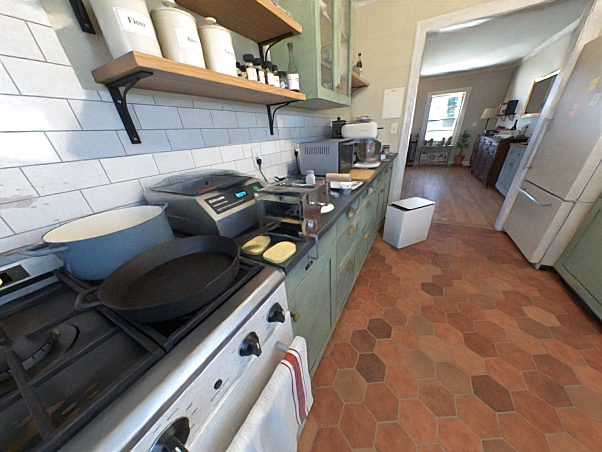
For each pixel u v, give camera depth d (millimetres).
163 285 433
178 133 802
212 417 356
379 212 2248
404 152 2483
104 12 491
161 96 738
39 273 517
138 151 698
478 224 2562
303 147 1330
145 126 703
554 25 2935
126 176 680
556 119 1706
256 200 614
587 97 1415
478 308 1413
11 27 455
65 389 299
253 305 407
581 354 1101
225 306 391
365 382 1043
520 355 1115
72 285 460
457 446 816
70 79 541
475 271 1763
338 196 987
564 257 1508
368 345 1221
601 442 802
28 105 491
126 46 522
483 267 1808
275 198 596
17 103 477
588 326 1242
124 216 618
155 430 269
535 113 3516
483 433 846
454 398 961
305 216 562
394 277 1758
